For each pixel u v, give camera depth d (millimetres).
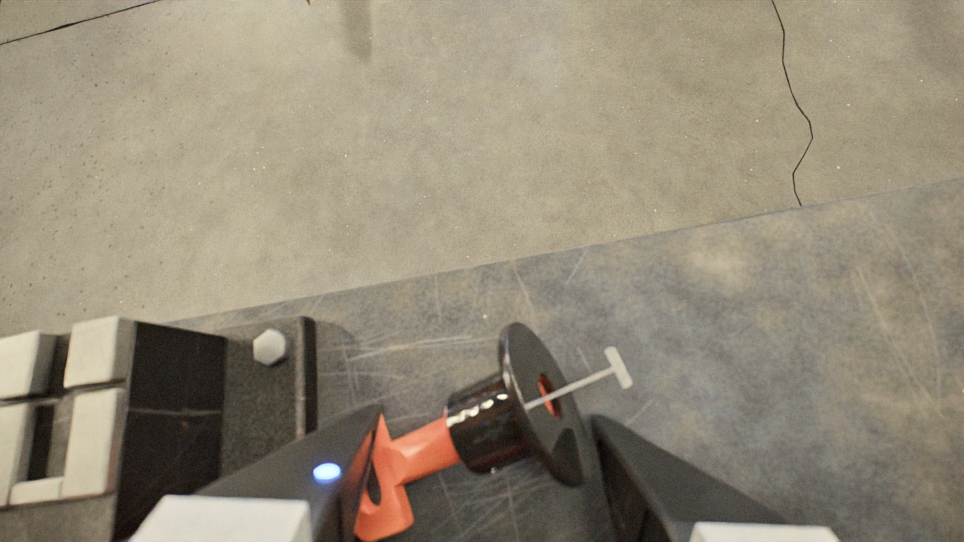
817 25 1160
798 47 1151
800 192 1043
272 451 151
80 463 116
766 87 1133
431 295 170
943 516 126
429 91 1306
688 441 142
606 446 123
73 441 118
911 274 145
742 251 156
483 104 1261
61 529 116
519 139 1209
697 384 146
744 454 138
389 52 1374
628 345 153
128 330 128
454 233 1160
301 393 156
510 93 1257
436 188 1208
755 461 137
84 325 126
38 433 125
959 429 131
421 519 148
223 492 87
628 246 163
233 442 154
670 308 154
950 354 137
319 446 108
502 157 1202
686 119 1144
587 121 1190
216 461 151
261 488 89
